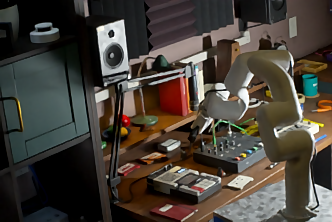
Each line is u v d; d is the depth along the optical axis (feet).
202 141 10.221
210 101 9.246
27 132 7.872
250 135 11.060
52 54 7.914
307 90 12.373
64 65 8.082
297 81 12.732
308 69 13.069
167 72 9.654
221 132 11.279
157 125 10.477
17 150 7.795
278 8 11.869
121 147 9.827
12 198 7.925
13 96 7.634
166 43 11.043
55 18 8.305
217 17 11.756
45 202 9.447
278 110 7.939
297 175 8.074
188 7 11.239
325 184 11.303
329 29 14.584
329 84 12.705
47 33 7.962
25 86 7.746
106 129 10.508
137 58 10.646
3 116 7.581
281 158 7.901
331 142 10.720
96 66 9.352
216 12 11.728
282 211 8.401
